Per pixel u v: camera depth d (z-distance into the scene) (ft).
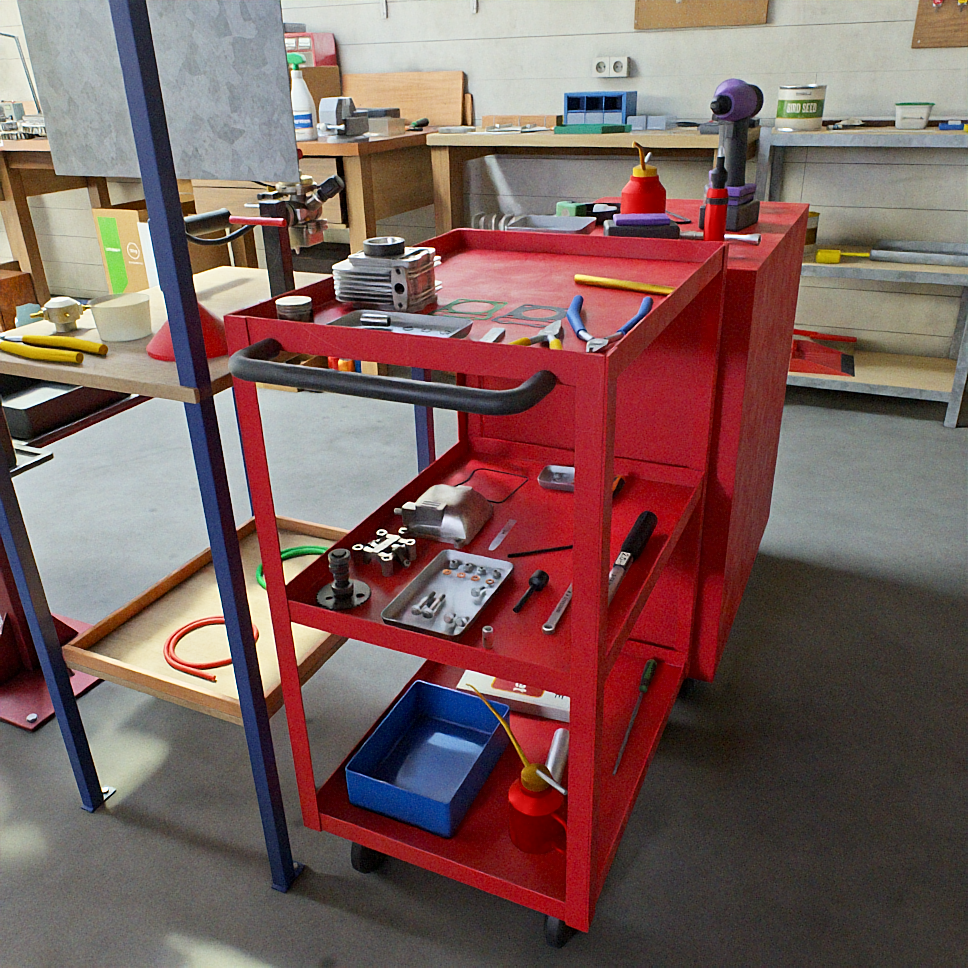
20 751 5.224
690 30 10.027
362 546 3.933
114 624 4.658
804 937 3.985
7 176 12.740
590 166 11.129
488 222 10.951
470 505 4.171
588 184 11.232
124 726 5.401
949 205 9.653
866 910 4.103
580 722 3.115
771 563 6.944
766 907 4.131
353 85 11.926
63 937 4.085
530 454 4.926
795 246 5.475
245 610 3.623
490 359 2.681
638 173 4.762
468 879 3.764
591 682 3.019
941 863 4.330
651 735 4.575
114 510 8.099
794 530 7.419
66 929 4.123
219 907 4.210
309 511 7.976
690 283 3.424
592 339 2.915
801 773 4.898
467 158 10.754
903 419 9.611
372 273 3.392
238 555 3.524
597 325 3.162
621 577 3.700
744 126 4.862
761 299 4.378
